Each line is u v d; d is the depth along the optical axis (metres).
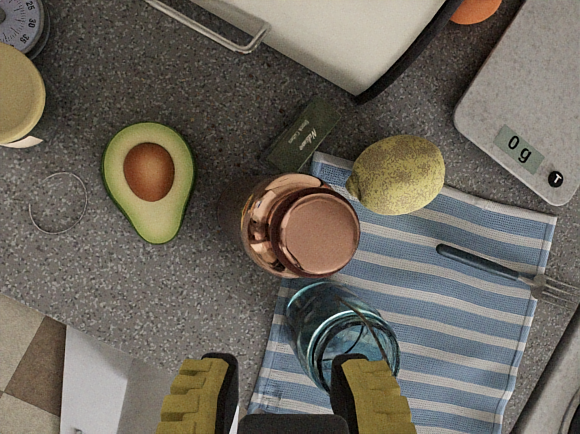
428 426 0.612
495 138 0.585
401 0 0.439
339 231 0.304
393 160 0.511
